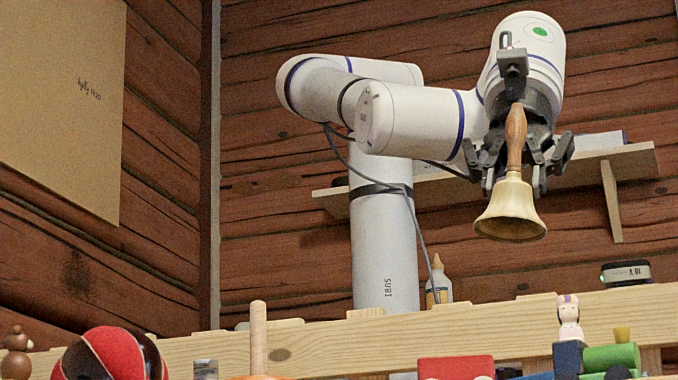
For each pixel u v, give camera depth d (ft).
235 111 10.851
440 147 5.026
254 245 10.305
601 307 3.738
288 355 4.048
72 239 8.268
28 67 7.912
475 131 5.033
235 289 10.228
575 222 9.393
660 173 9.303
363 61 6.884
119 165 8.993
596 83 9.715
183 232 10.044
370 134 4.944
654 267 9.065
